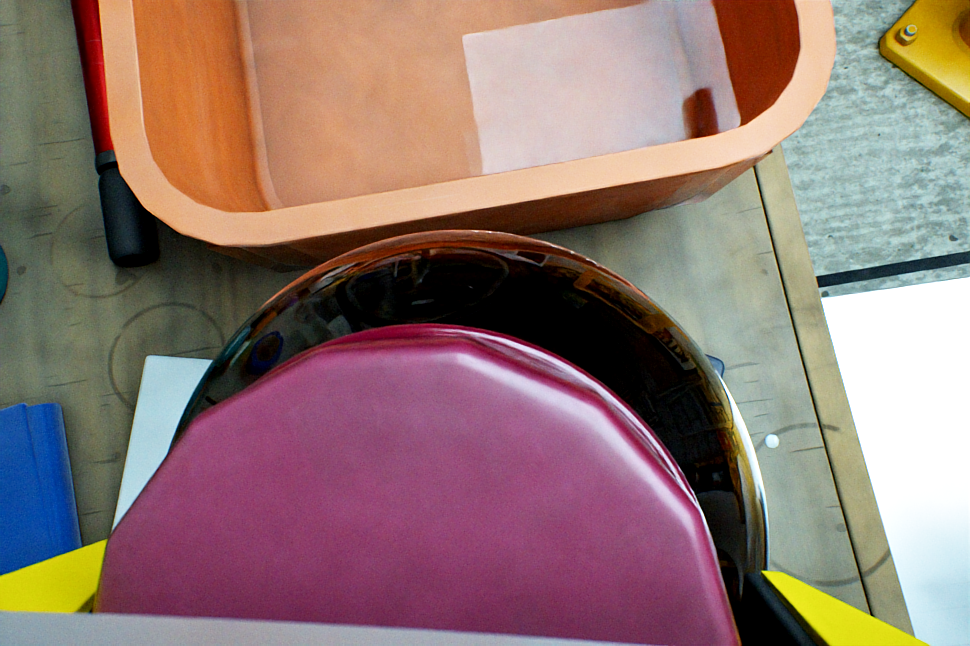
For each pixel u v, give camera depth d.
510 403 0.071
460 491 0.071
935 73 1.467
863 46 1.516
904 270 1.425
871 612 0.470
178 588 0.073
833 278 1.427
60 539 0.474
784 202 0.521
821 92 0.377
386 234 0.448
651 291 0.512
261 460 0.072
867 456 0.658
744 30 0.438
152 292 0.523
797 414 0.493
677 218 0.522
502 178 0.374
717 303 0.509
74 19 0.542
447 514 0.071
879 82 1.500
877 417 0.664
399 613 0.072
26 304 0.525
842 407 0.493
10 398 0.512
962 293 0.683
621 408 0.083
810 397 0.495
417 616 0.072
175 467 0.073
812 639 0.087
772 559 0.476
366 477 0.072
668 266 0.515
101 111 0.523
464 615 0.071
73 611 0.077
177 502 0.073
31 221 0.536
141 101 0.389
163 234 0.531
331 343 0.085
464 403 0.071
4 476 0.480
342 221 0.373
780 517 0.481
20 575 0.084
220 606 0.072
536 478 0.071
